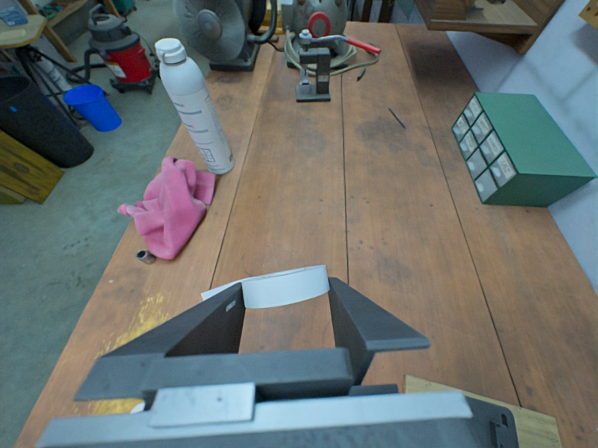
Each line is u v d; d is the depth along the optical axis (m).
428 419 0.052
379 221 0.466
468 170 0.540
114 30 1.819
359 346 0.072
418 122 0.629
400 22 1.504
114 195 1.594
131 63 1.980
